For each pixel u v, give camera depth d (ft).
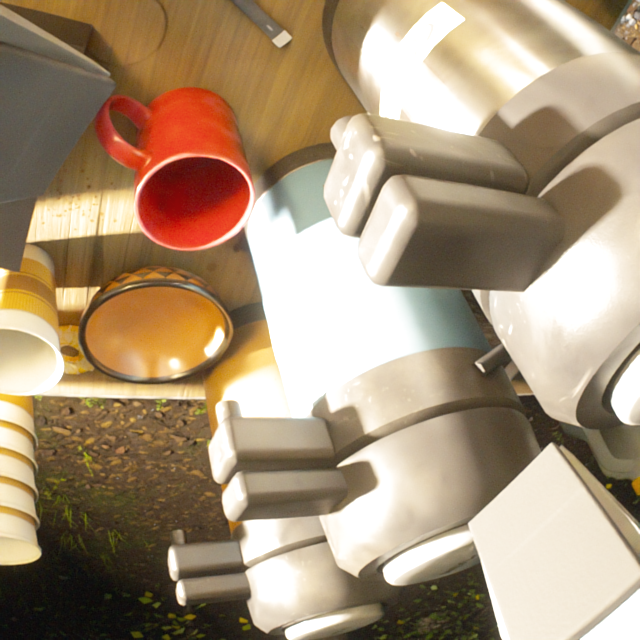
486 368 1.038
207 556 1.455
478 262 0.555
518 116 0.630
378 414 0.996
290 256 1.308
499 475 0.908
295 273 1.275
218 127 1.152
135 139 1.260
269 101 1.341
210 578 1.421
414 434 0.954
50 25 0.932
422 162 0.542
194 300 1.684
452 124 0.738
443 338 1.088
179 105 1.176
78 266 1.572
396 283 0.548
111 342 1.687
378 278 0.541
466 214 0.505
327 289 1.192
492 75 0.685
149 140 1.129
